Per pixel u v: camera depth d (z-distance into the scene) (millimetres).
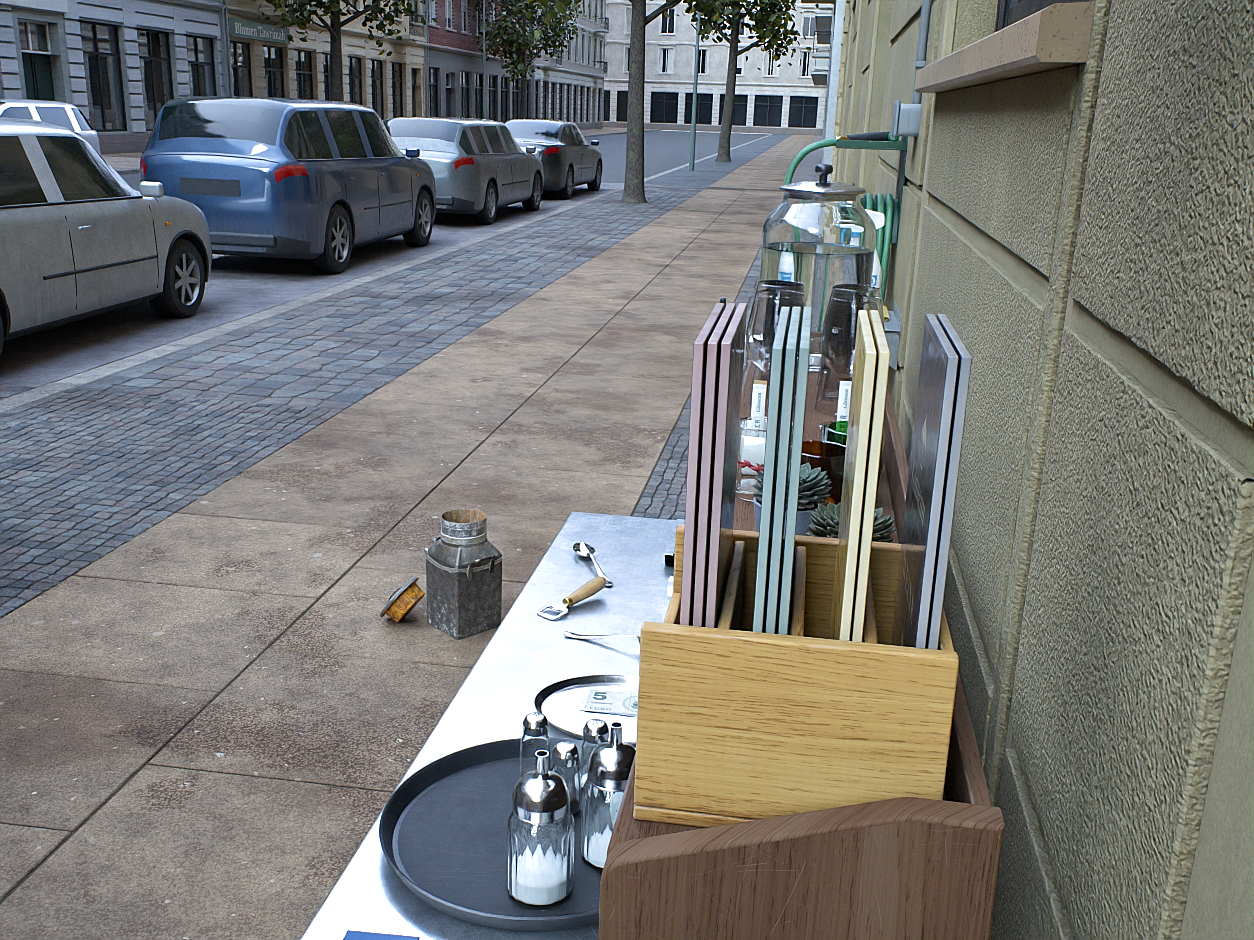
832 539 864
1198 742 592
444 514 3996
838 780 713
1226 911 551
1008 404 1186
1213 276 617
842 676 694
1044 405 1037
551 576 2131
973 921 662
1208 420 633
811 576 867
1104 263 845
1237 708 565
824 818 671
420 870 1296
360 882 1283
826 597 870
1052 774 884
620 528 2388
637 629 1925
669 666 709
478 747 1511
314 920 1222
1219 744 584
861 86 6902
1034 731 955
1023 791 1001
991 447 1268
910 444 2175
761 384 1446
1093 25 955
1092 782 773
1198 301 637
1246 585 564
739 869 677
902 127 2550
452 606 3942
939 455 669
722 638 699
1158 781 642
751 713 709
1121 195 814
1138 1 815
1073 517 877
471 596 3951
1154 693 659
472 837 1357
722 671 705
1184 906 618
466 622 3964
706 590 736
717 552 709
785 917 681
